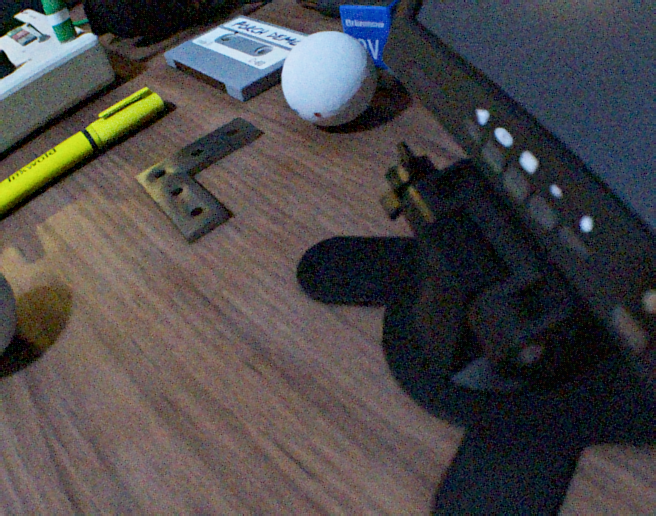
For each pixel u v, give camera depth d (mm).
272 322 175
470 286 121
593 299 98
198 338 176
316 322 172
